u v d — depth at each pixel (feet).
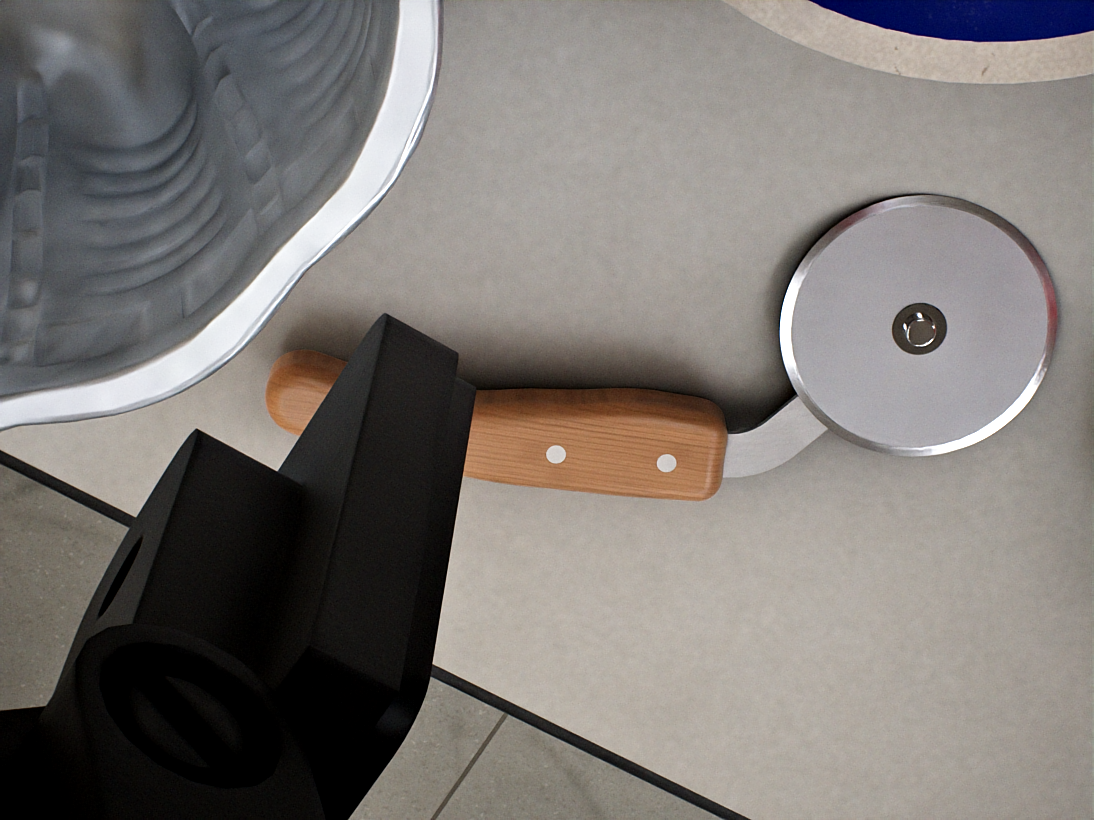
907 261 2.176
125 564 0.512
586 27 2.106
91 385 1.899
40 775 0.397
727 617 2.358
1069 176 2.146
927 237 2.169
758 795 2.448
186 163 2.017
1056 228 2.168
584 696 2.405
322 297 2.228
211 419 2.288
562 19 2.104
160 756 0.398
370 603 0.441
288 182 1.885
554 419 2.198
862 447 2.235
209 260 1.927
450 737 5.469
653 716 2.412
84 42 2.085
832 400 2.218
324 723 0.429
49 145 2.056
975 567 2.323
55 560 5.312
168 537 0.473
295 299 2.230
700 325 2.225
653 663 2.385
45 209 2.019
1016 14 1.864
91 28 2.083
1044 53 1.858
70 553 5.302
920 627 2.354
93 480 2.322
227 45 1.996
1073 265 2.183
